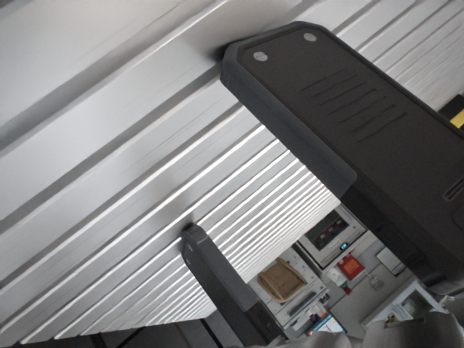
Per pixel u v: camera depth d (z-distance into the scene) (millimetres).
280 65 144
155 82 137
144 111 146
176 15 129
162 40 126
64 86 123
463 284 100
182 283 405
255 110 138
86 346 3228
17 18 89
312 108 132
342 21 198
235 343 3972
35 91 107
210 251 261
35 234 159
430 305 3601
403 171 120
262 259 683
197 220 283
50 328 250
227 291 250
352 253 4042
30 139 119
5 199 131
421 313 3599
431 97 576
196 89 161
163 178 197
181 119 167
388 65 309
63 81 110
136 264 267
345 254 3436
